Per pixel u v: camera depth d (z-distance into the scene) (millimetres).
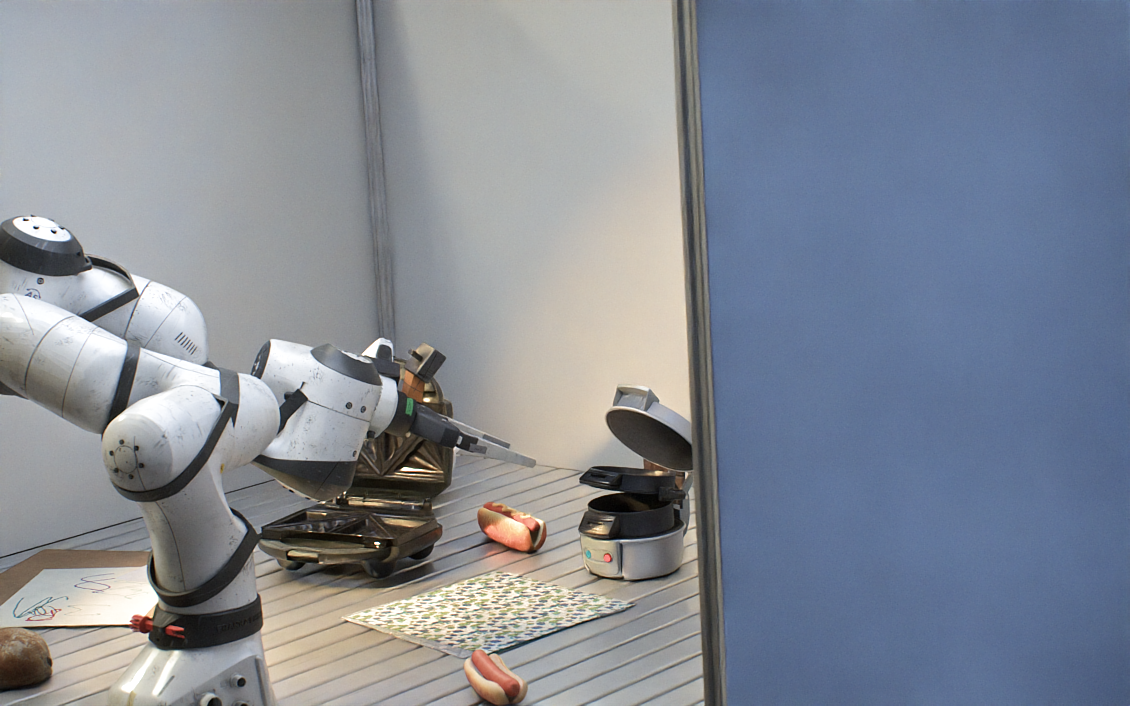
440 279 3989
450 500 3715
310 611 3159
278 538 3325
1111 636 2539
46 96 3523
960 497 2286
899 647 2226
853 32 2090
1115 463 2516
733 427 2004
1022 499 2375
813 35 2046
